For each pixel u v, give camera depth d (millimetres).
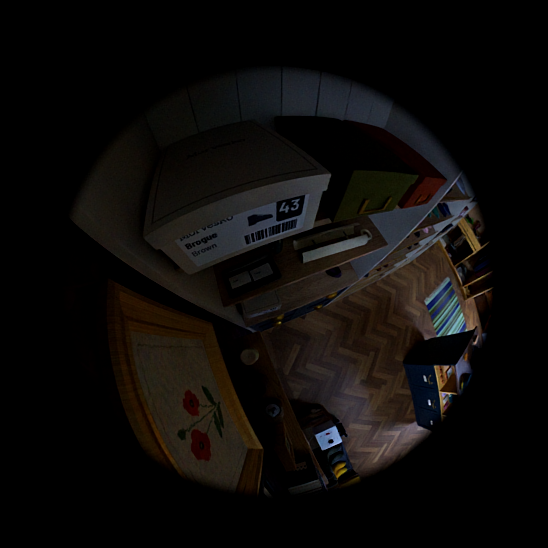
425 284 1871
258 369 563
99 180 81
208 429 192
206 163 186
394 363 1500
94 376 70
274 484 225
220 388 328
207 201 152
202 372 294
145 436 68
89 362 72
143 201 184
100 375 78
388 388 1386
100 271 126
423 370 1087
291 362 1579
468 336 784
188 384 223
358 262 937
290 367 1560
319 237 631
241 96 210
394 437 1070
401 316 1715
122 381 85
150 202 160
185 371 235
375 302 1797
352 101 250
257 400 516
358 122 315
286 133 287
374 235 660
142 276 225
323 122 269
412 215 451
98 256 124
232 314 659
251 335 612
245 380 546
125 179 132
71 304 71
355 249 630
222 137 228
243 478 148
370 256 807
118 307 119
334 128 252
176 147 232
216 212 165
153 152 220
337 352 1603
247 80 171
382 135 281
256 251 625
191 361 273
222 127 260
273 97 232
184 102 173
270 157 184
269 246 612
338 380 1485
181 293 282
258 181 162
